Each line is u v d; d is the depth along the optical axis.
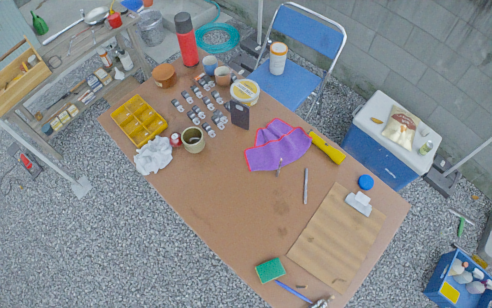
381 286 1.396
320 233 0.865
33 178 1.667
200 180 0.957
